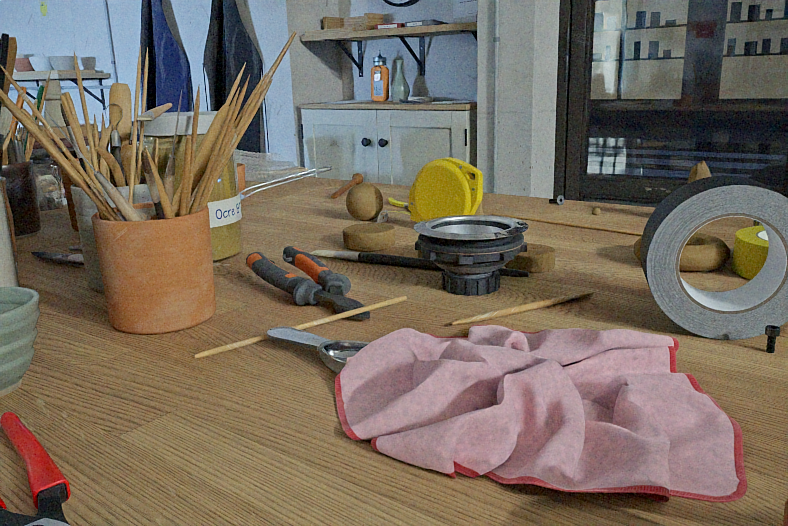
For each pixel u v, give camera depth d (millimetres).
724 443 401
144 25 3257
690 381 480
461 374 434
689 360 526
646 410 428
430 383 427
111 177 769
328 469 395
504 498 364
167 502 370
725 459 390
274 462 404
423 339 524
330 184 1413
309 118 2856
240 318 646
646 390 450
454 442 380
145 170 547
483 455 390
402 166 2634
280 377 517
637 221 996
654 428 398
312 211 1141
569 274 752
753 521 341
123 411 472
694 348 548
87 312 677
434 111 2483
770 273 567
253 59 2933
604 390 454
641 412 409
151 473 397
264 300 696
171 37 3193
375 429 418
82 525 353
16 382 509
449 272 704
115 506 368
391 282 743
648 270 562
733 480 372
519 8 2202
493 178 2376
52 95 1544
